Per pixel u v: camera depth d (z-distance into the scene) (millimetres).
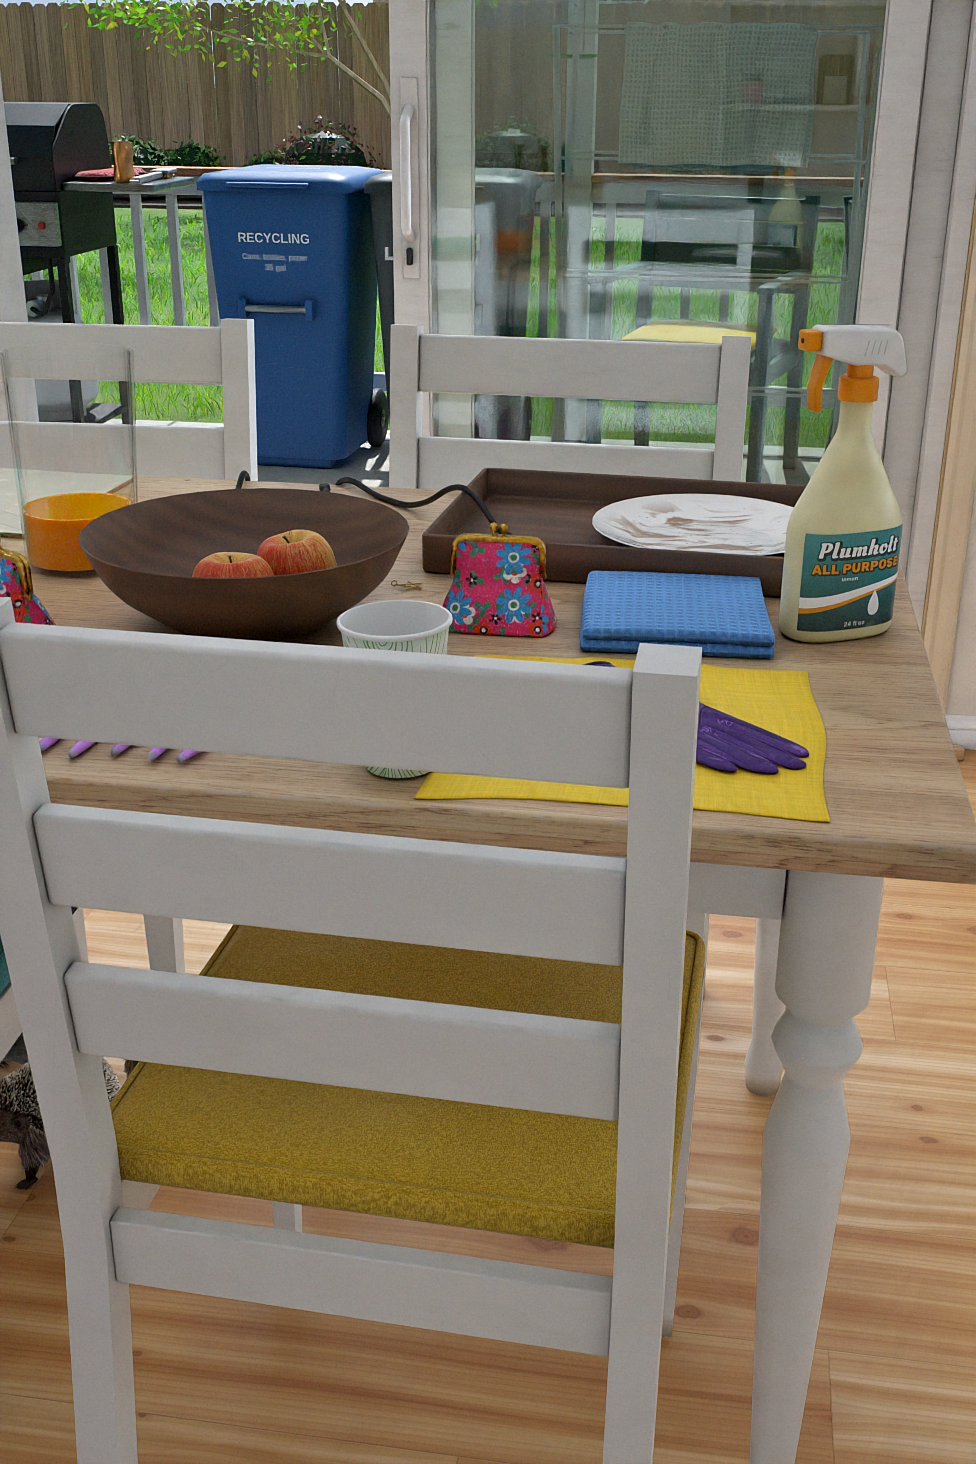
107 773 1086
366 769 1095
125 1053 1036
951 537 2826
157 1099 1184
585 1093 974
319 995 989
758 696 1227
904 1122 1923
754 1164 1847
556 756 854
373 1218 1755
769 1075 1955
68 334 1957
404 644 1026
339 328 4839
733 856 1018
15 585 1292
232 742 892
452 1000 1314
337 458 5028
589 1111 981
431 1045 979
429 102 2698
